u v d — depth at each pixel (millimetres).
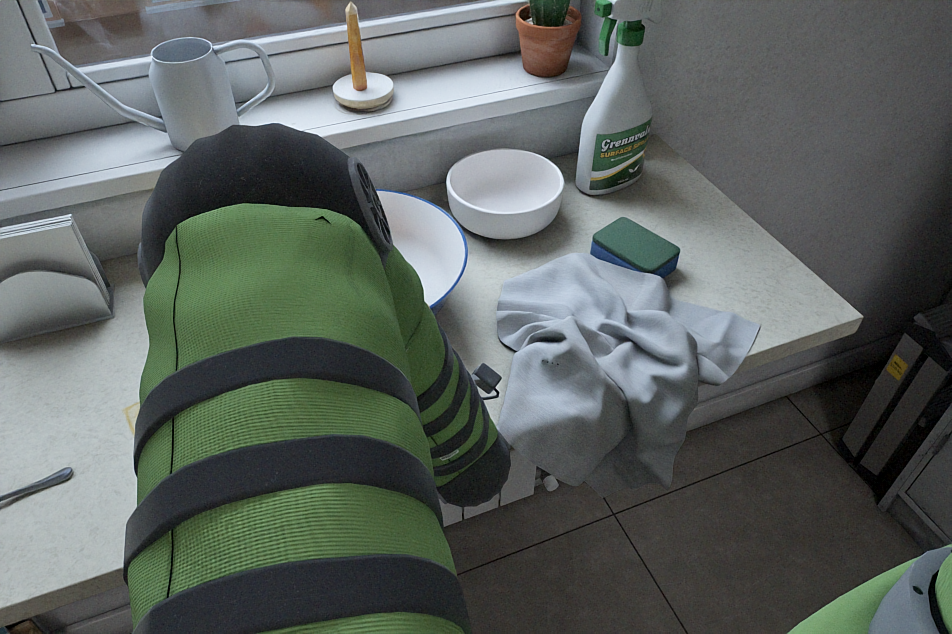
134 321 851
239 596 177
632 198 1026
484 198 1011
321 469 201
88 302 832
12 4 800
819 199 1435
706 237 962
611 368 773
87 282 815
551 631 1485
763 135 1252
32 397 769
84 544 648
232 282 244
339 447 207
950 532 1513
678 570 1579
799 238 1497
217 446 206
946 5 1215
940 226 1684
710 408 1809
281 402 213
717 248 945
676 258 896
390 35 991
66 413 753
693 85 1118
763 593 1542
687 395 774
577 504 1696
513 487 1464
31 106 874
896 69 1272
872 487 1727
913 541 1627
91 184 836
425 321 439
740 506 1691
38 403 763
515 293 881
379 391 235
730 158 1258
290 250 255
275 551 186
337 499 198
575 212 1002
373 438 216
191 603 179
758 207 1378
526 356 789
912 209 1590
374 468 208
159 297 256
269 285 242
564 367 772
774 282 898
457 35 1024
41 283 796
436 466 552
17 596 614
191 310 240
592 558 1599
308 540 189
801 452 1799
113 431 737
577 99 1021
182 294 248
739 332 832
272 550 186
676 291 886
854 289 1723
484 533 1643
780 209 1408
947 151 1496
